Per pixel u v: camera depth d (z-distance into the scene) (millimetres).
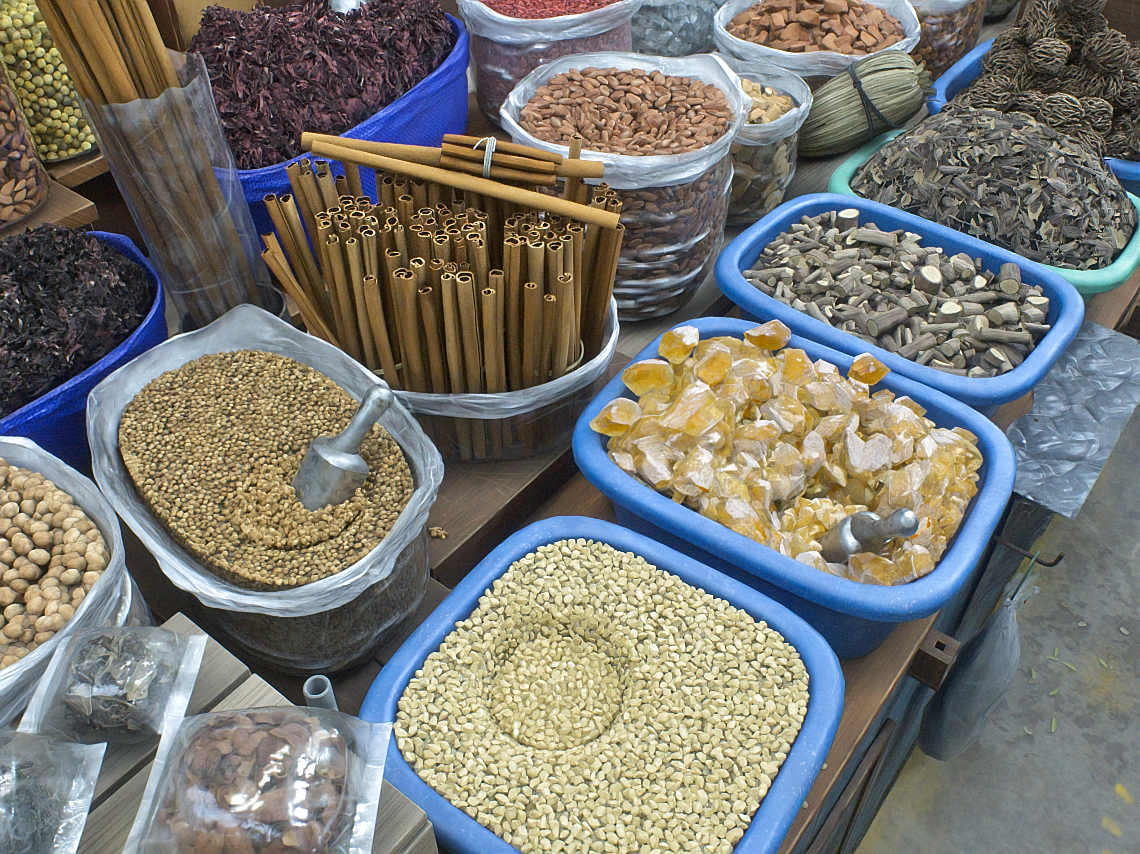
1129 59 1625
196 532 864
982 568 1344
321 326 1057
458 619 880
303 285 1108
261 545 860
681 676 849
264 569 834
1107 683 1902
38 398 945
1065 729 1831
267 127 1182
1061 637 1979
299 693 930
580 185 1089
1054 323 1233
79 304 976
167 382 1011
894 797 1736
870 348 1149
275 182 1177
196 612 998
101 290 976
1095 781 1756
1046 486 1205
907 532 882
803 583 905
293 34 1183
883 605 886
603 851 735
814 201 1391
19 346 942
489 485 1126
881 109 1506
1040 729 1831
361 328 1071
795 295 1255
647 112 1321
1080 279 1312
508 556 925
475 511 1097
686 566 916
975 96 1583
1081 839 1680
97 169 1253
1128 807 1721
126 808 625
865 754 1085
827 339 1170
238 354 1039
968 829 1694
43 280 1003
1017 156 1363
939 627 1184
